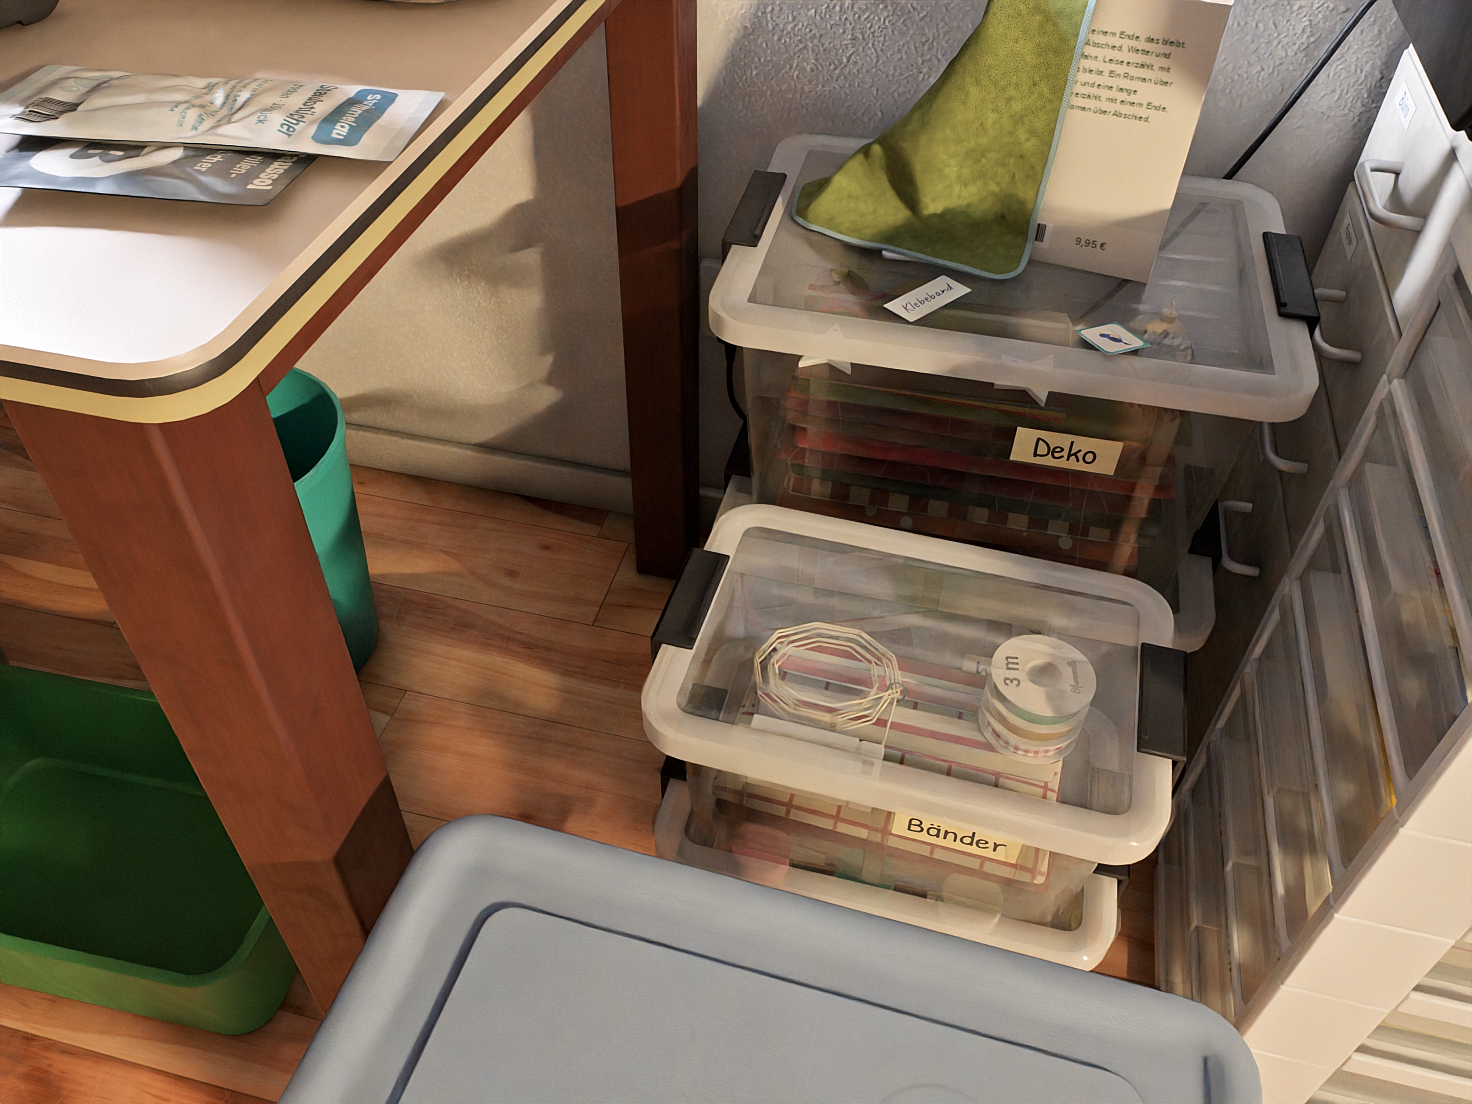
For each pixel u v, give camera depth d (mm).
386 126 365
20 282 306
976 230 803
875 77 943
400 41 428
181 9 447
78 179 331
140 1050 892
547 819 1045
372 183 349
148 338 288
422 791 1064
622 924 505
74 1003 918
